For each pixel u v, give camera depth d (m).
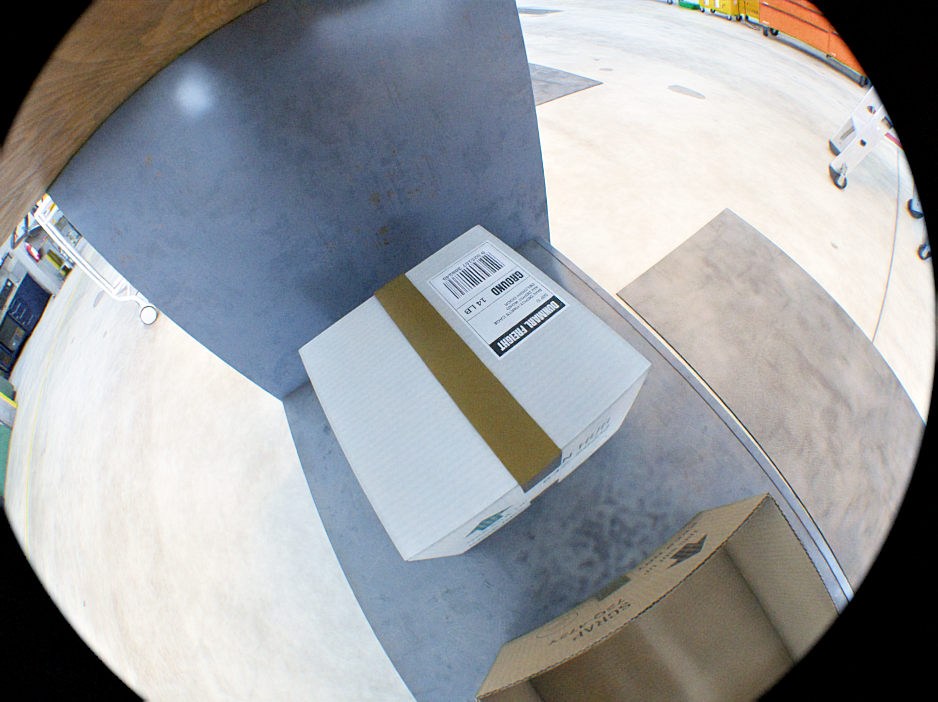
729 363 0.673
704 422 0.452
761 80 1.458
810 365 0.582
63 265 3.711
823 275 0.684
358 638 0.551
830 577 0.212
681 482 0.418
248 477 0.837
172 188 0.337
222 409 0.997
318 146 0.415
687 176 1.047
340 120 0.405
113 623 0.558
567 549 0.417
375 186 0.501
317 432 0.622
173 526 0.788
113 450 1.047
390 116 0.435
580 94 1.572
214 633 0.570
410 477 0.321
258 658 0.526
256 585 0.653
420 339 0.406
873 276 0.594
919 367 0.371
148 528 0.797
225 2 0.148
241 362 0.579
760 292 0.734
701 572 0.329
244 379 1.041
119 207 0.301
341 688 0.474
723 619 0.271
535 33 2.619
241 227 0.430
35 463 1.256
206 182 0.361
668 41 2.066
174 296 0.429
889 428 0.376
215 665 0.505
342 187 0.475
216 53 0.260
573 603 0.369
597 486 0.456
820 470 0.449
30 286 3.421
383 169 0.488
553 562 0.412
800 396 0.559
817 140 1.006
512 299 0.402
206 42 0.243
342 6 0.294
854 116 0.662
